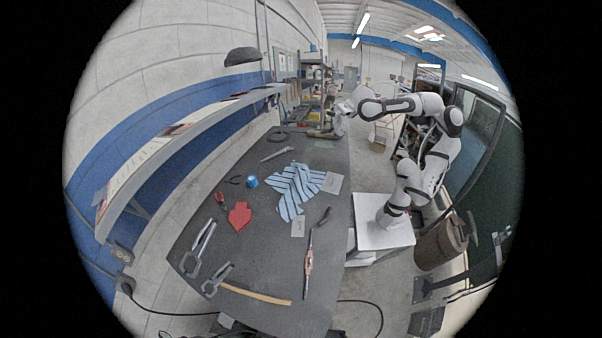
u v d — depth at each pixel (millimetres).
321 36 3566
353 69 7030
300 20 1389
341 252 407
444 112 248
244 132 950
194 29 272
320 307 260
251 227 511
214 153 701
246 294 282
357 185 1793
